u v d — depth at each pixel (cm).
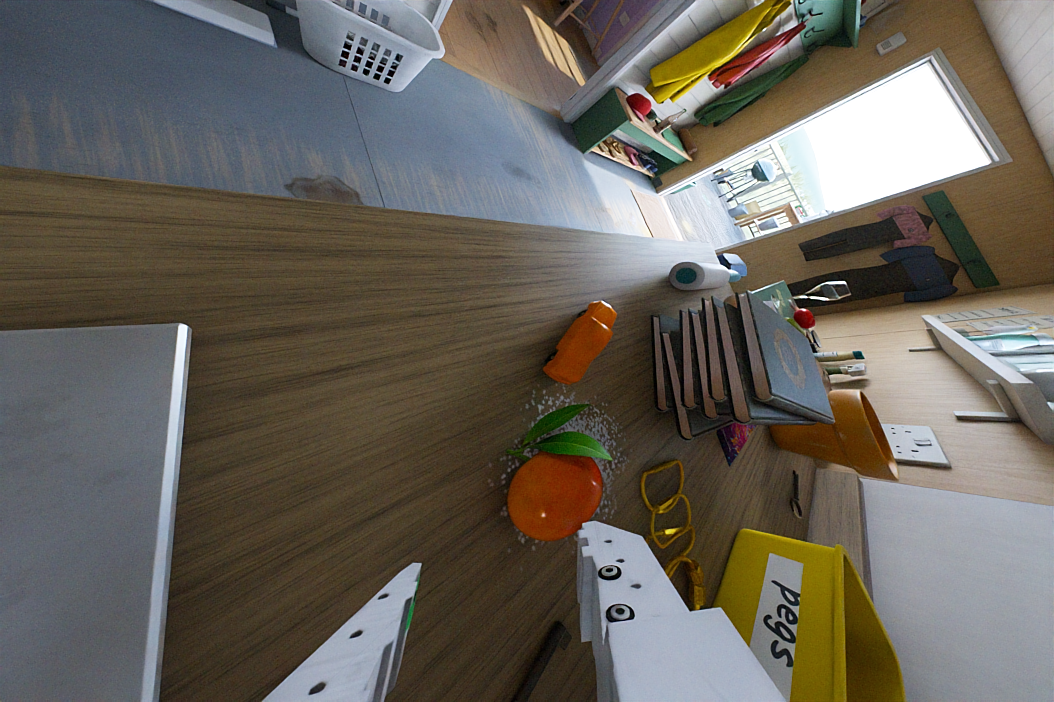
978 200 170.1
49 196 10.0
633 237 38.3
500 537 15.4
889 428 62.8
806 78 209.8
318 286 14.1
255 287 12.6
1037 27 130.5
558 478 14.4
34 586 7.2
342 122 104.2
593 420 22.5
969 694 24.8
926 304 177.3
